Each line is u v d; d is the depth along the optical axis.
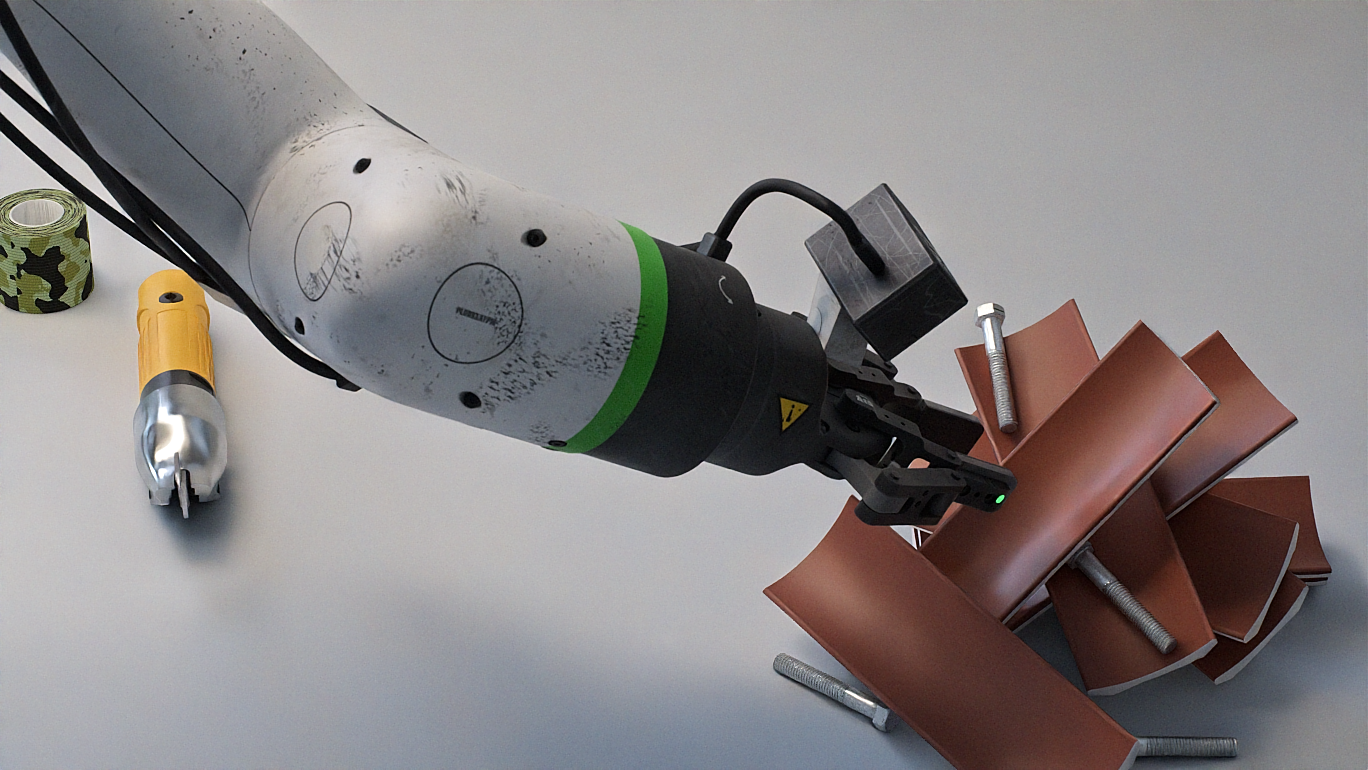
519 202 1.367
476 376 1.354
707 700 1.569
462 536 1.677
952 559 1.582
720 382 1.408
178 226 1.411
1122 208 1.959
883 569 1.576
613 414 1.390
